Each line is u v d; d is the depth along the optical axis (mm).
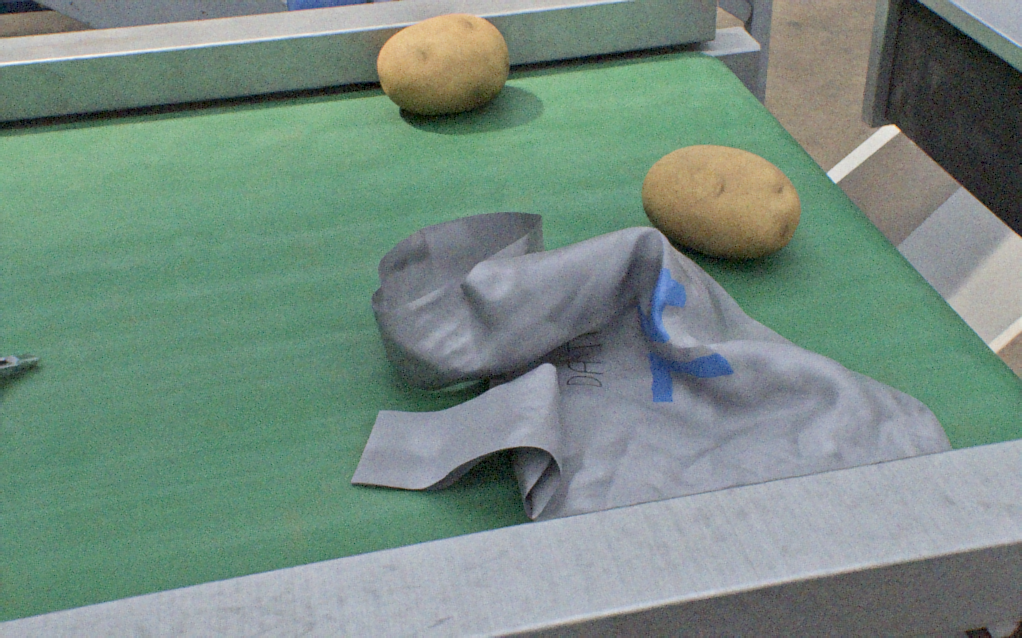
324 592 491
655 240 649
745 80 1103
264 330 737
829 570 492
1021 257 1347
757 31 2340
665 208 769
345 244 819
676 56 1062
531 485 578
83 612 489
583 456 619
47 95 983
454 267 746
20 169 926
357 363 706
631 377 681
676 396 661
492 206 854
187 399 684
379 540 586
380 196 873
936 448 601
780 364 620
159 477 630
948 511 516
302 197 876
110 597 564
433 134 953
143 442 654
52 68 973
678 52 1085
